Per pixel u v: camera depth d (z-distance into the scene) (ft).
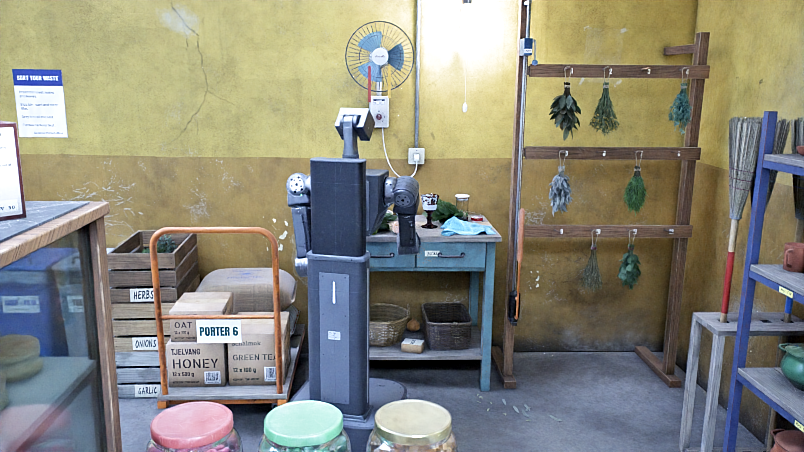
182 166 11.738
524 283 12.447
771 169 7.923
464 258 10.533
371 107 11.461
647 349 12.588
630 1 11.473
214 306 9.654
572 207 12.183
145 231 11.752
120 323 10.432
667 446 9.496
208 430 2.974
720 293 10.762
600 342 12.754
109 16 11.177
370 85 10.705
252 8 11.242
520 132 10.440
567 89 10.144
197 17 11.236
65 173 11.681
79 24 11.184
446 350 11.152
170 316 9.111
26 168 11.636
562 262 12.393
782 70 9.192
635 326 12.716
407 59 11.518
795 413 6.918
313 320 8.282
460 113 11.747
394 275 12.311
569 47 11.590
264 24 11.302
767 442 8.933
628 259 10.688
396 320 11.102
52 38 11.213
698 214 11.471
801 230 8.290
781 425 9.206
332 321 8.219
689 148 10.636
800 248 7.333
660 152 10.630
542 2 11.416
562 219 12.222
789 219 9.026
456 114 11.747
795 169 6.915
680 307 11.259
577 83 11.723
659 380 11.592
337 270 8.076
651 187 12.166
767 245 9.514
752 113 9.890
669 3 11.508
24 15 11.121
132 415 10.196
